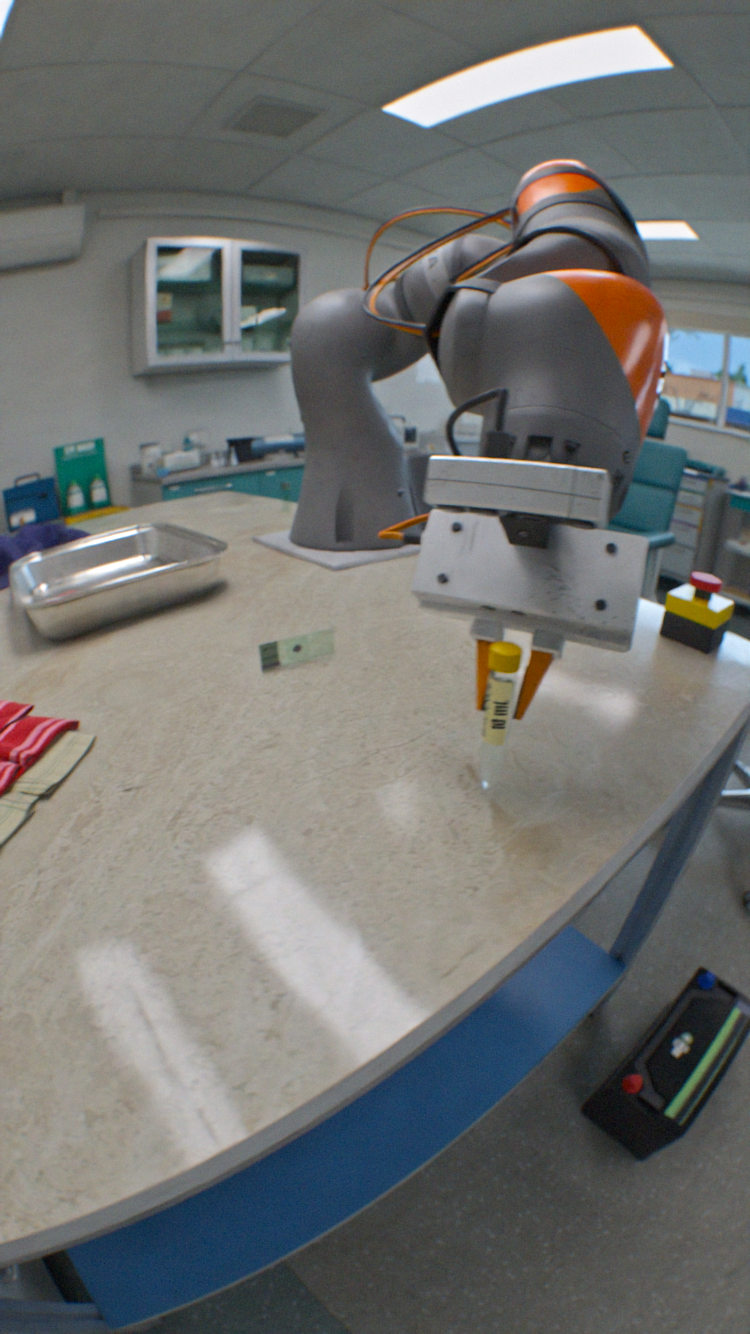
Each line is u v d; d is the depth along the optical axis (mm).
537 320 245
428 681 457
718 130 758
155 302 1729
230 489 2233
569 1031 757
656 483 1718
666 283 2762
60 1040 174
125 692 440
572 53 565
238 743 375
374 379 745
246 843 290
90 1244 391
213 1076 174
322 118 1128
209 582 648
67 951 216
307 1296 498
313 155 1464
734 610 3381
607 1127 747
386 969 224
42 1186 115
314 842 293
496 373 275
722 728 398
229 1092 168
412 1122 632
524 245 339
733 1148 664
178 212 1675
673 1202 600
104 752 361
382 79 854
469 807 320
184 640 536
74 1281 420
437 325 325
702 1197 593
